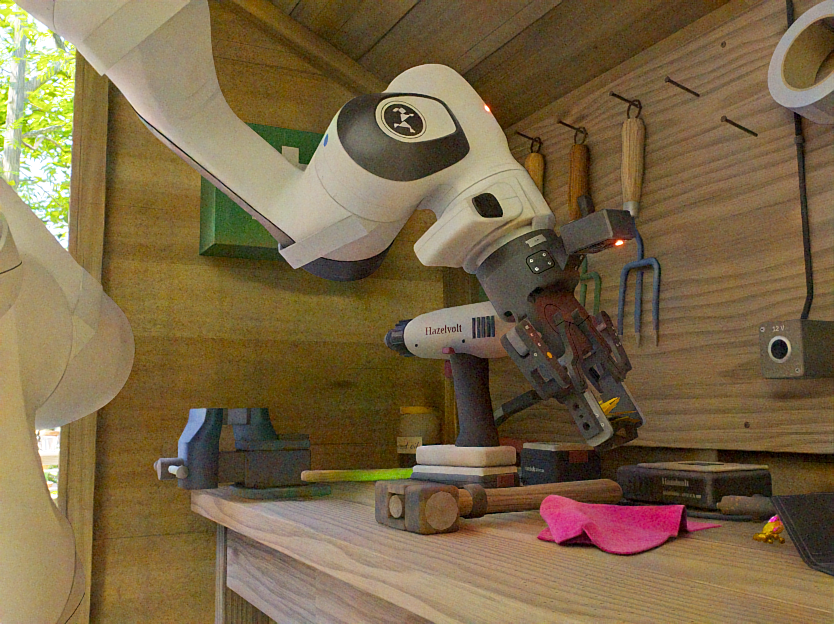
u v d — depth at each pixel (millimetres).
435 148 637
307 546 783
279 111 1485
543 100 1410
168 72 642
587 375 679
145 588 1290
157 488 1315
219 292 1396
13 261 431
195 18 641
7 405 420
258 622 1192
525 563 589
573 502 741
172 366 1348
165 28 618
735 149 1002
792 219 925
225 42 1455
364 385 1499
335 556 719
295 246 696
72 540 479
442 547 664
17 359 424
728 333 998
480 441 947
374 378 1509
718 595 479
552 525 681
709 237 1032
